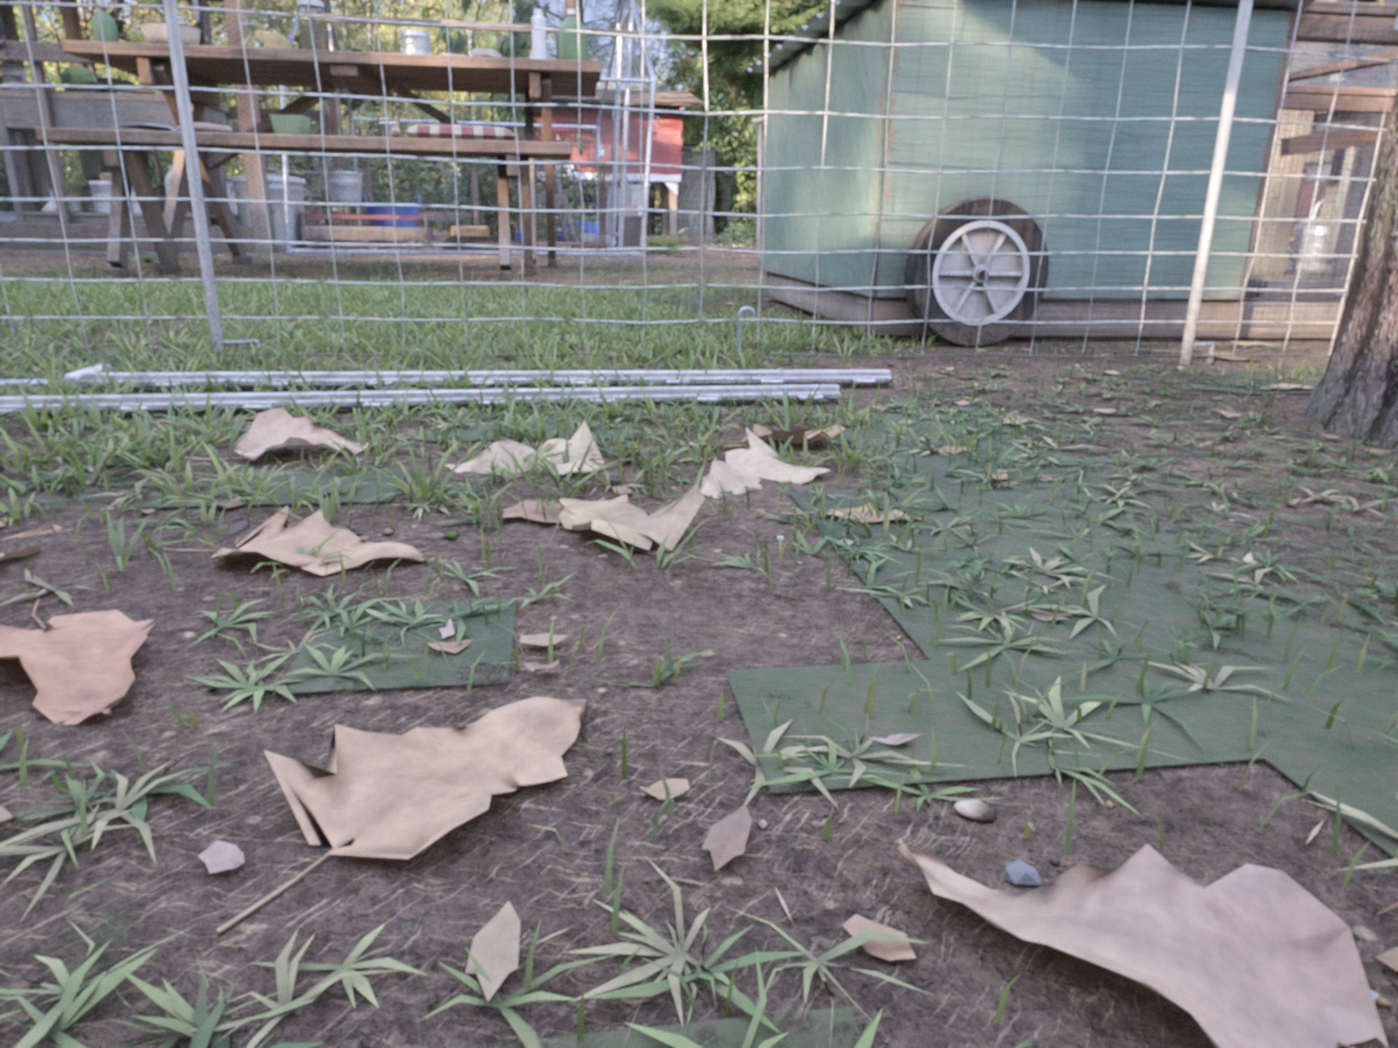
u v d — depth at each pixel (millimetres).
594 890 299
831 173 1877
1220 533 652
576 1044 240
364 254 5277
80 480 704
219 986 259
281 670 440
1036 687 430
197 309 1928
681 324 1869
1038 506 709
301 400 1003
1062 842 326
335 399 1011
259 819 331
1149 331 1765
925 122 1583
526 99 3941
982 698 419
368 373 1145
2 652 409
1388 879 310
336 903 292
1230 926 273
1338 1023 251
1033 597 528
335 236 5451
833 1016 250
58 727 388
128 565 568
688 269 4191
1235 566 589
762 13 14359
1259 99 1651
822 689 425
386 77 3632
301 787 338
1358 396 975
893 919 289
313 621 494
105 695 410
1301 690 431
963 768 365
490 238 5889
